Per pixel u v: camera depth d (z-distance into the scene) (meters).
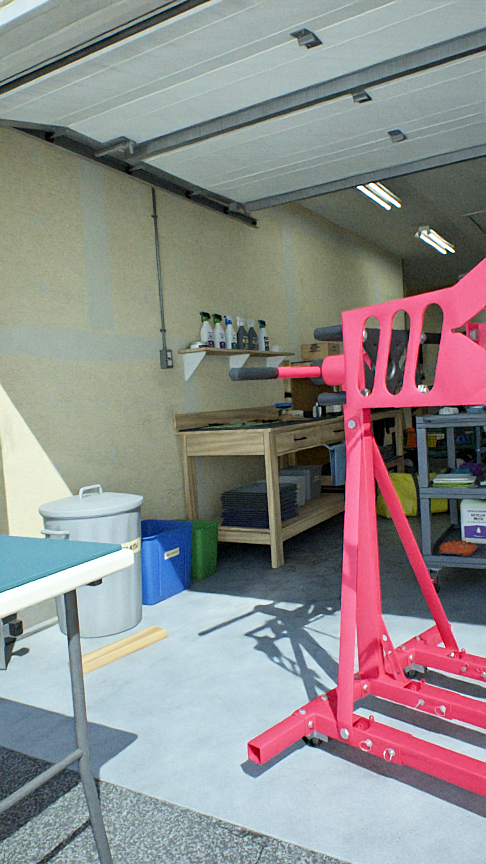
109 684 2.356
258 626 2.850
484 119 2.990
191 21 1.875
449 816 1.514
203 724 2.020
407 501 5.027
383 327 1.399
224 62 2.307
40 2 1.735
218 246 4.575
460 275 10.061
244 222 4.293
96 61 2.053
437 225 6.886
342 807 1.572
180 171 3.395
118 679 2.394
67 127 2.774
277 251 5.380
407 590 3.216
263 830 1.508
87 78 2.198
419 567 2.081
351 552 1.835
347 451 1.943
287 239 5.551
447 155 3.432
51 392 3.187
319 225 6.169
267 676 2.335
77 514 2.753
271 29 2.065
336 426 4.645
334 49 2.286
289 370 1.889
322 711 1.790
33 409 3.086
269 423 4.115
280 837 1.481
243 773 1.742
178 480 4.088
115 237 3.628
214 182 3.602
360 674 2.006
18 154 3.047
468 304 1.200
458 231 7.215
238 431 3.811
